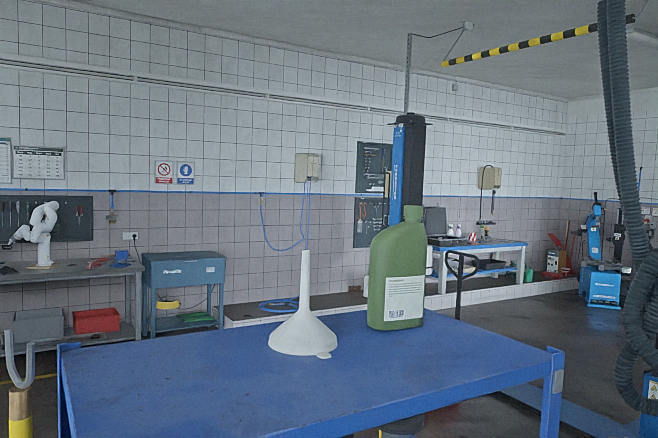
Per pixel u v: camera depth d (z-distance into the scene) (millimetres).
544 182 9013
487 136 8106
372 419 640
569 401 4016
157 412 603
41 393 3914
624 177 2407
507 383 781
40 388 4001
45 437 3281
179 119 5477
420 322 990
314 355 814
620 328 6332
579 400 4157
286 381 708
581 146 8965
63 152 4905
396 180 5401
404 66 7014
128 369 729
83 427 561
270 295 6278
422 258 976
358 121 6737
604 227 8626
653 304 2301
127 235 5282
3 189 4646
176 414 600
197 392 662
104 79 5000
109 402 624
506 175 8444
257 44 5873
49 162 4849
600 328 6298
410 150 5224
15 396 671
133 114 5221
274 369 750
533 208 8916
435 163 7556
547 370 835
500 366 797
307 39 5845
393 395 675
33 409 3652
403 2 4506
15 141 4693
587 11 4559
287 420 595
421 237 970
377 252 948
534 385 4432
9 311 4798
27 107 4718
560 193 9300
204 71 5572
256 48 5871
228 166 5825
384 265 942
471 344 899
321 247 6614
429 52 6228
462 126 7784
